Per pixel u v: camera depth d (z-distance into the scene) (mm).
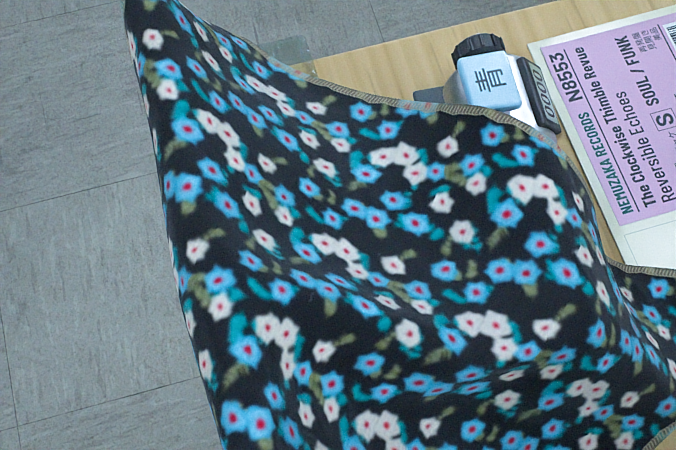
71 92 1437
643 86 502
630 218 472
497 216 400
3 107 1428
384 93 504
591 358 387
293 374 344
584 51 511
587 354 384
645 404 415
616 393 407
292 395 340
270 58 453
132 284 1316
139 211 1359
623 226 471
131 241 1341
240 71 425
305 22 1482
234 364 321
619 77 504
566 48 512
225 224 348
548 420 408
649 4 524
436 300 387
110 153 1396
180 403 1250
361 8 1491
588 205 421
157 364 1271
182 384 1260
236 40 441
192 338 337
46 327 1293
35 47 1469
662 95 500
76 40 1473
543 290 384
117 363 1272
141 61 373
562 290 383
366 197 413
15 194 1372
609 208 475
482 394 391
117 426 1239
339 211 401
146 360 1273
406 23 1479
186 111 363
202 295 334
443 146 424
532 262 390
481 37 463
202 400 1251
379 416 375
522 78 445
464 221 405
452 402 389
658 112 496
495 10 1486
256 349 329
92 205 1363
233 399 318
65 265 1328
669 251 466
